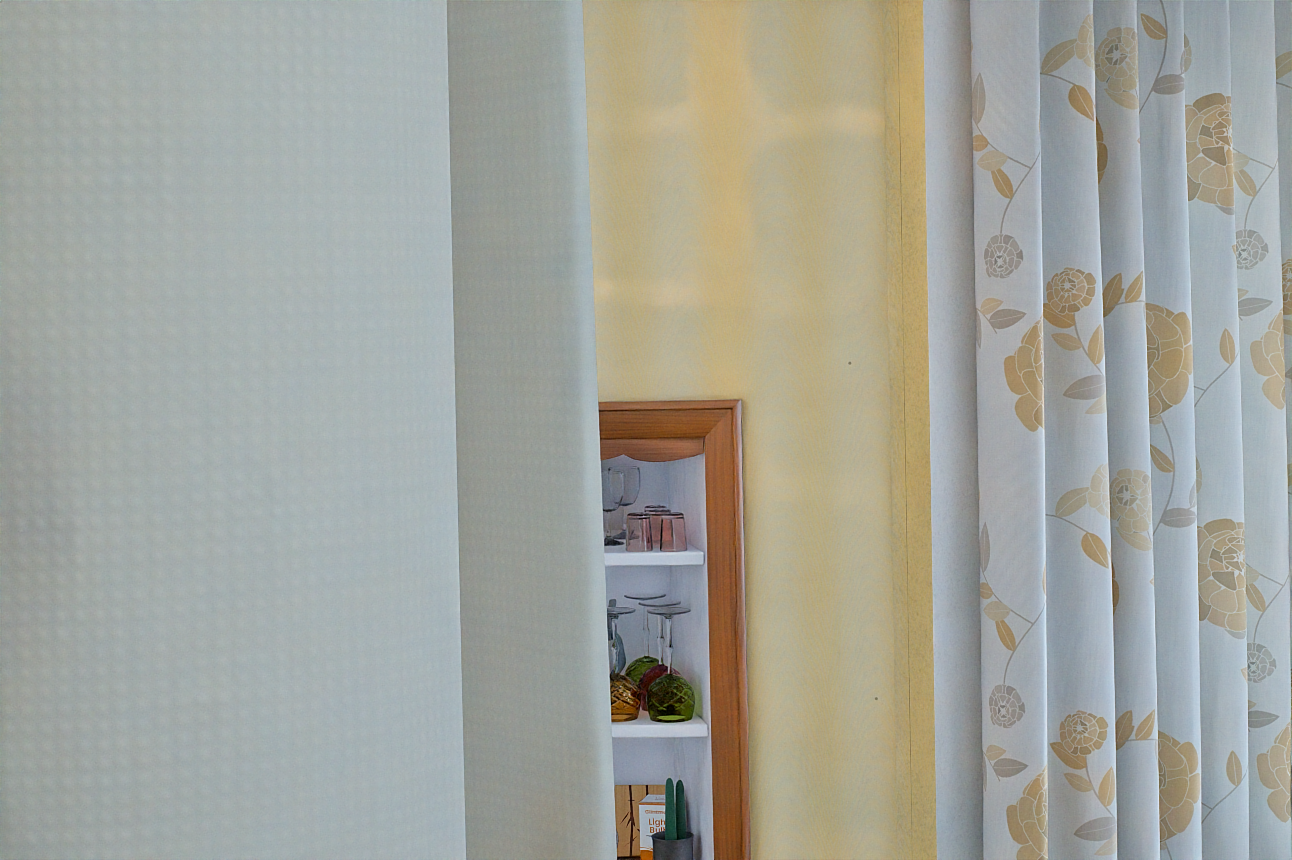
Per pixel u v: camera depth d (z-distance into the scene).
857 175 3.697
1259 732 3.961
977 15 3.618
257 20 0.204
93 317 0.201
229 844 0.209
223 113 0.204
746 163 3.710
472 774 0.267
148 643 0.204
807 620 3.750
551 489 0.252
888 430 3.720
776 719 3.765
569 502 0.249
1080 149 3.641
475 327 0.260
